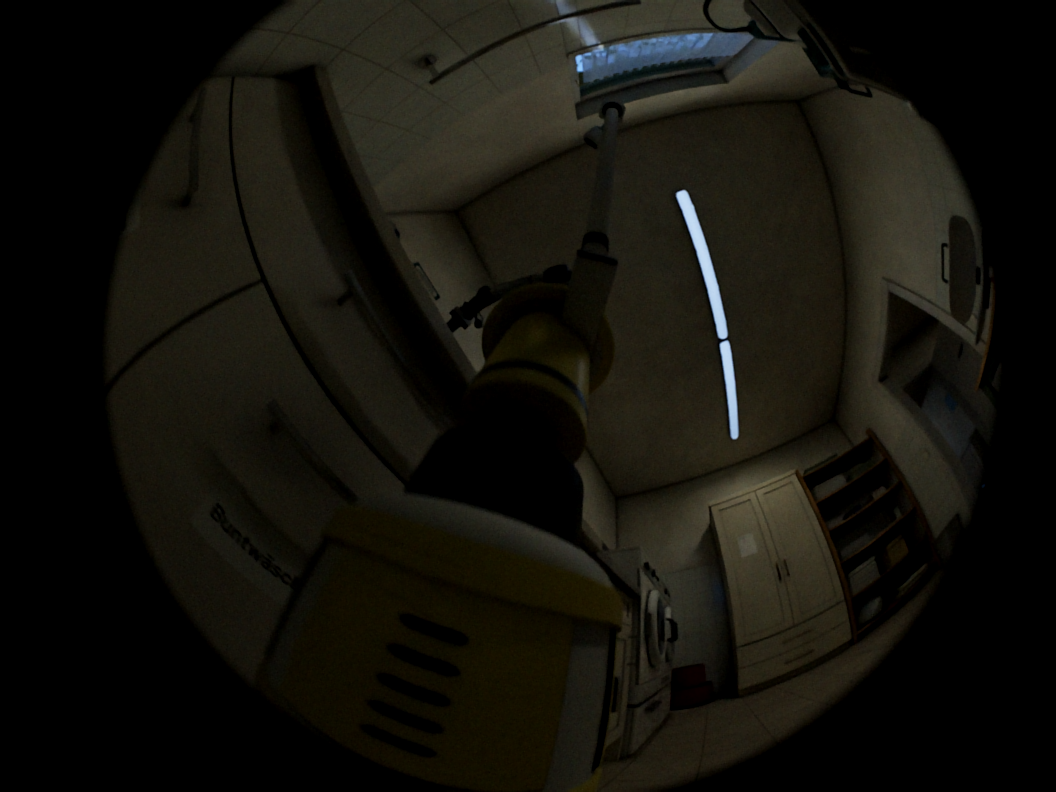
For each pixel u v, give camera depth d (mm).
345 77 236
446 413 391
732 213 1650
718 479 2814
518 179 1778
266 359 165
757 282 1862
